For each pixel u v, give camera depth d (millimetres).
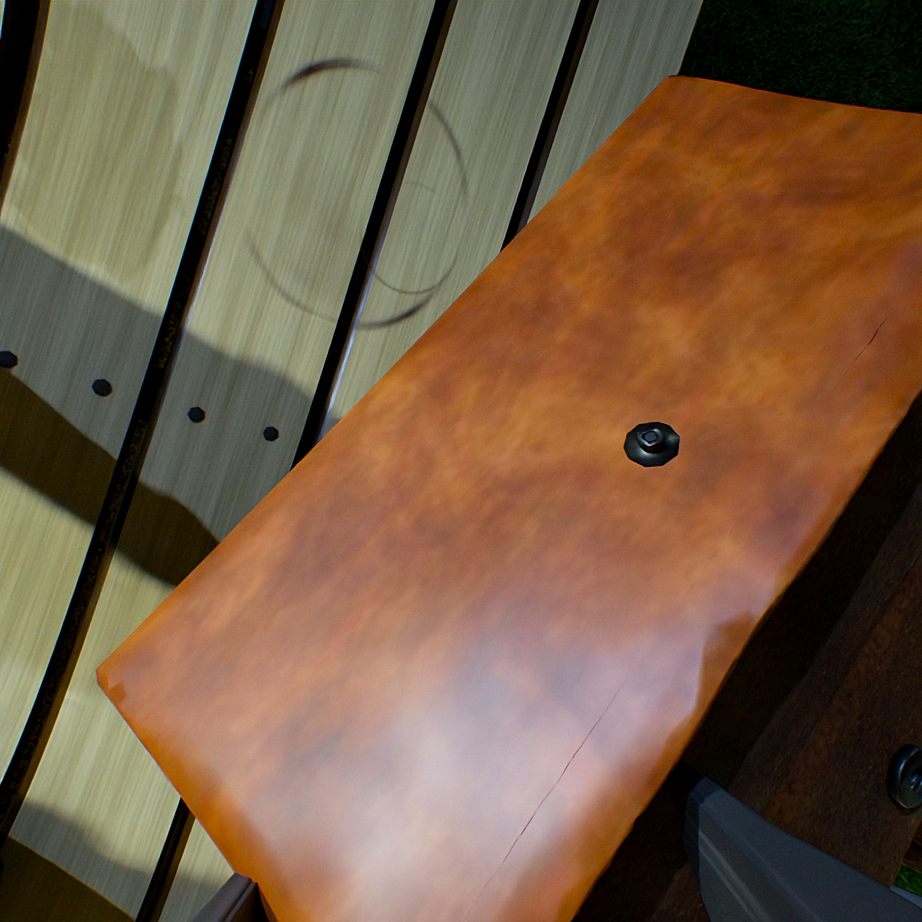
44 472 337
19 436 330
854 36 1532
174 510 364
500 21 401
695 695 96
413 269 400
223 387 365
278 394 378
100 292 335
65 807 366
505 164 415
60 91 317
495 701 103
